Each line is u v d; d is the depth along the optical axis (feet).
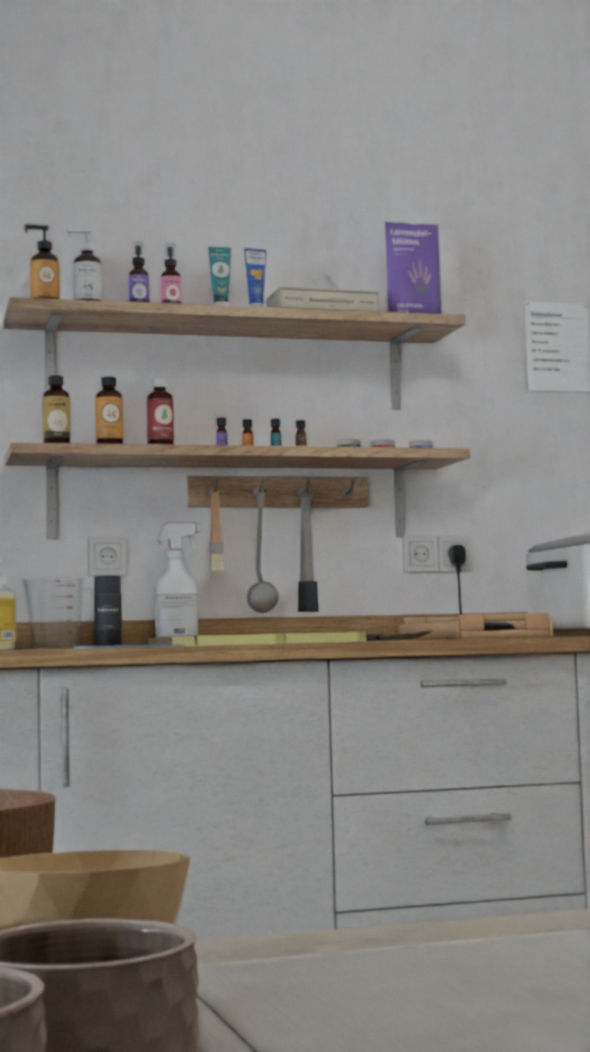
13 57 10.310
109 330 10.236
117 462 10.001
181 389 10.418
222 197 10.631
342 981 3.747
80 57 10.441
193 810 8.275
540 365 11.180
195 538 10.346
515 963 3.904
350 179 10.914
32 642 9.521
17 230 10.205
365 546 10.682
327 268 10.800
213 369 10.495
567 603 9.630
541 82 11.421
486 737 8.791
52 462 9.815
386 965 3.914
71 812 8.092
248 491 10.424
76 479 10.157
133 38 10.560
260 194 10.712
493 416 11.051
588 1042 3.135
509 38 11.381
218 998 3.595
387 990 3.647
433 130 11.134
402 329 10.446
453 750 8.727
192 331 10.337
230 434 10.485
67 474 10.144
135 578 10.205
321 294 10.140
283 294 10.057
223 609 10.354
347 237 10.865
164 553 10.277
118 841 8.146
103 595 9.559
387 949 4.119
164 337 10.419
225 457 9.881
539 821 8.833
